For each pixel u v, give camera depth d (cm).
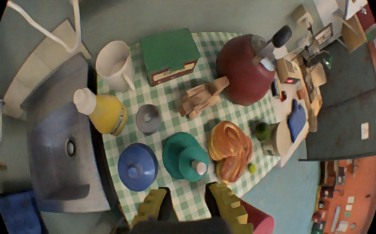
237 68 25.5
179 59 24.5
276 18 33.6
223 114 33.1
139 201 24.3
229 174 26.8
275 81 42.1
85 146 22.0
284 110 43.9
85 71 24.4
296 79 44.6
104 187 22.5
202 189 28.3
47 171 20.7
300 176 154.6
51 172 23.0
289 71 41.0
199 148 17.7
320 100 89.7
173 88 31.0
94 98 12.9
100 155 25.6
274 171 136.6
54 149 27.0
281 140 28.8
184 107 25.5
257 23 37.0
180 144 27.3
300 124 43.1
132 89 24.1
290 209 136.9
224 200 7.3
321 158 103.1
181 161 16.8
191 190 27.7
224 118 32.9
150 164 20.3
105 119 17.1
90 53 24.1
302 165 160.3
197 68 33.6
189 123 30.4
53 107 19.9
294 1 21.8
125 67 21.7
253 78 24.2
